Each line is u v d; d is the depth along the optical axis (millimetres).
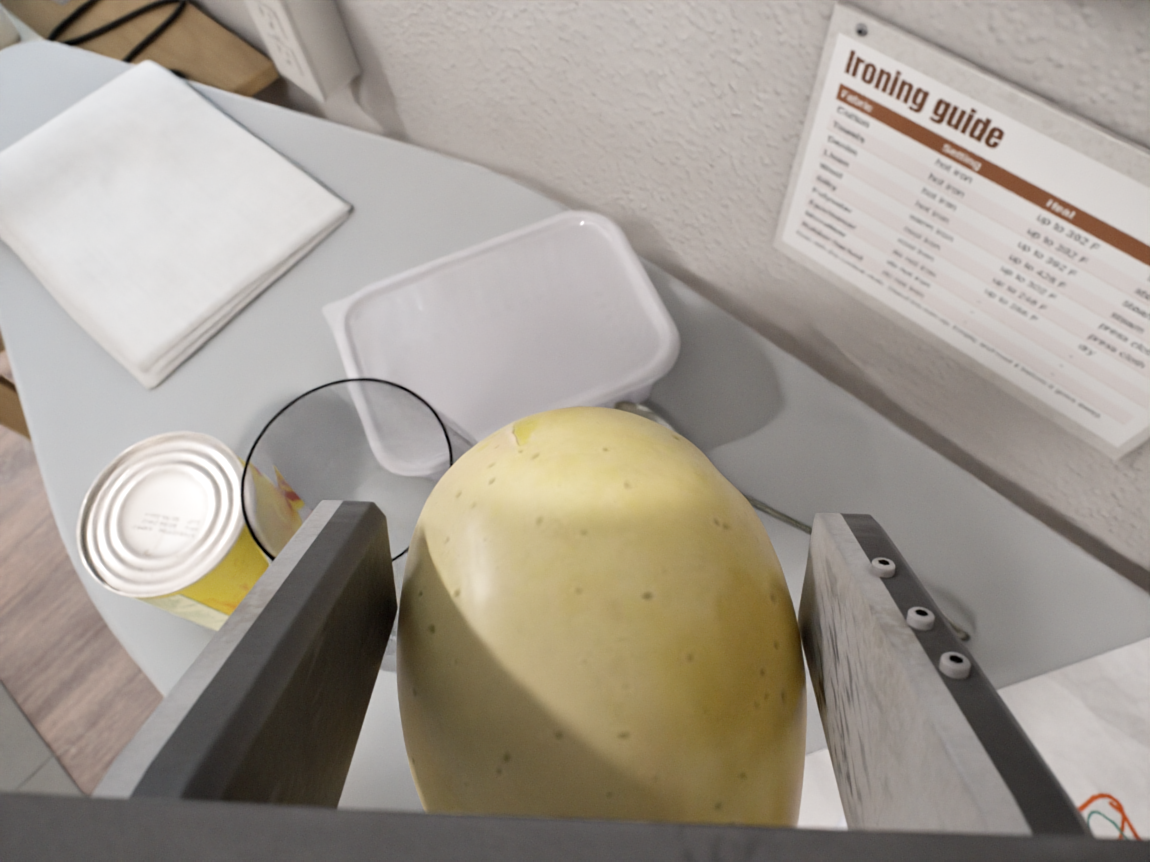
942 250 408
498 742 92
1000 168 350
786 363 467
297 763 78
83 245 534
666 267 626
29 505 1472
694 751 91
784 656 101
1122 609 395
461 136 708
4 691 1323
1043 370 419
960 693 72
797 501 431
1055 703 378
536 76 559
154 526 342
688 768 90
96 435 477
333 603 88
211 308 505
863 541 99
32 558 1426
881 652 81
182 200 548
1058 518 510
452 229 526
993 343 431
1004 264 387
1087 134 312
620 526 98
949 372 482
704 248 569
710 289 604
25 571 1417
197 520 342
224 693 71
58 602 1388
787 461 441
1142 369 375
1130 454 427
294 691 77
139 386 490
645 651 92
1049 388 426
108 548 339
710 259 574
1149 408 388
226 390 485
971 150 354
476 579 98
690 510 102
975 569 409
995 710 69
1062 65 305
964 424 508
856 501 428
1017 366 431
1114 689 379
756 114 437
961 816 62
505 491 103
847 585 93
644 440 109
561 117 574
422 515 113
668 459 107
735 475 439
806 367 467
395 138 816
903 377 517
